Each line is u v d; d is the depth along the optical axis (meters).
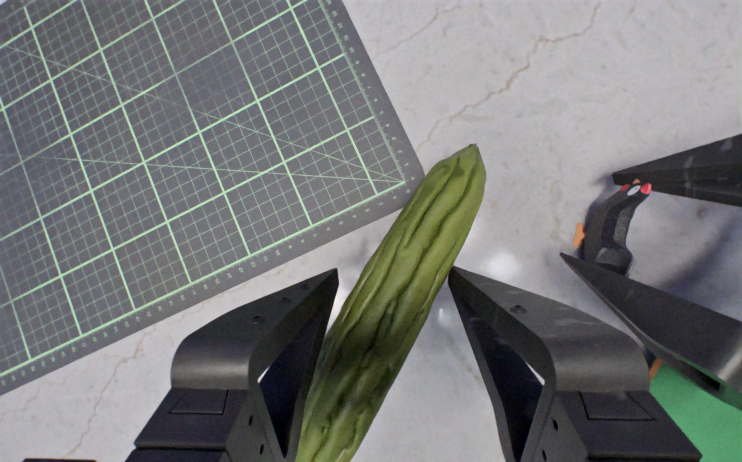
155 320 0.222
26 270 0.239
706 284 0.176
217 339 0.074
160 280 0.222
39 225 0.239
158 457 0.058
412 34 0.206
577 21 0.192
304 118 0.212
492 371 0.100
